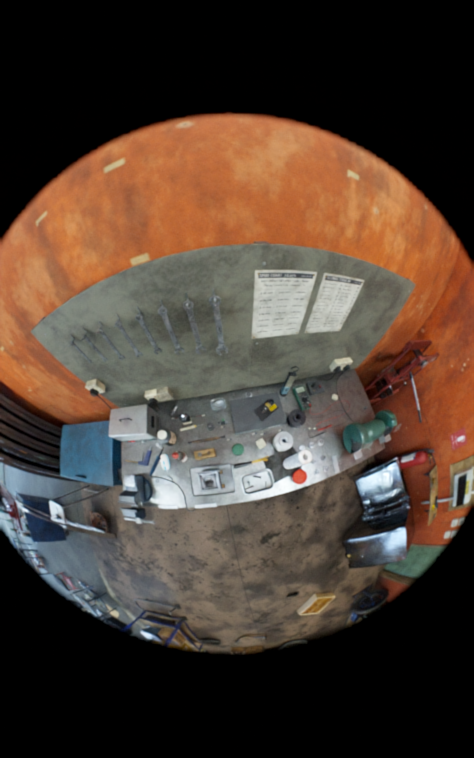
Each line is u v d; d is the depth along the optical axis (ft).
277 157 0.354
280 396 3.446
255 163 0.445
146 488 2.572
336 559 3.026
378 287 1.449
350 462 2.636
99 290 1.120
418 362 1.819
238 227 1.038
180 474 2.786
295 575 2.988
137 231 0.868
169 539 4.070
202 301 1.571
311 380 3.584
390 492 3.036
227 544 4.021
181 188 0.622
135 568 3.078
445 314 1.311
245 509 4.679
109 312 1.375
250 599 2.457
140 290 1.288
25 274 0.478
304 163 0.358
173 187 0.596
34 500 2.268
